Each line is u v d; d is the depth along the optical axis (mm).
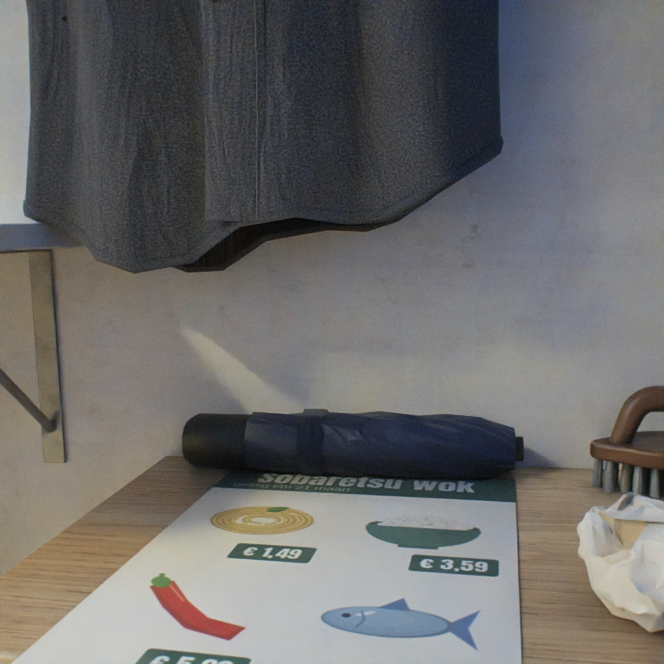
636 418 509
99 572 413
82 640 340
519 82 550
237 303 609
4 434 661
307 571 405
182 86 508
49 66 527
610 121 542
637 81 536
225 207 491
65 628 351
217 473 581
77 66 523
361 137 492
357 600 371
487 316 575
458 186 566
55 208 540
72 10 518
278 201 482
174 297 617
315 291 596
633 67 535
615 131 542
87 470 651
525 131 553
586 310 562
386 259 583
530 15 542
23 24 610
